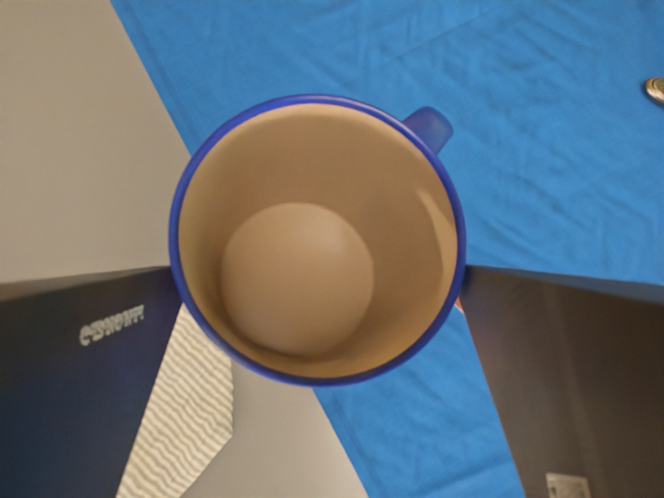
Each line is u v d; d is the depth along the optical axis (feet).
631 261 1.062
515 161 1.081
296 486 0.995
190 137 1.071
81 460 0.241
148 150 1.068
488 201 1.070
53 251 1.039
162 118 1.077
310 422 1.010
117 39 1.096
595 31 1.121
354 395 1.016
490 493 1.000
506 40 1.114
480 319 0.368
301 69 1.095
